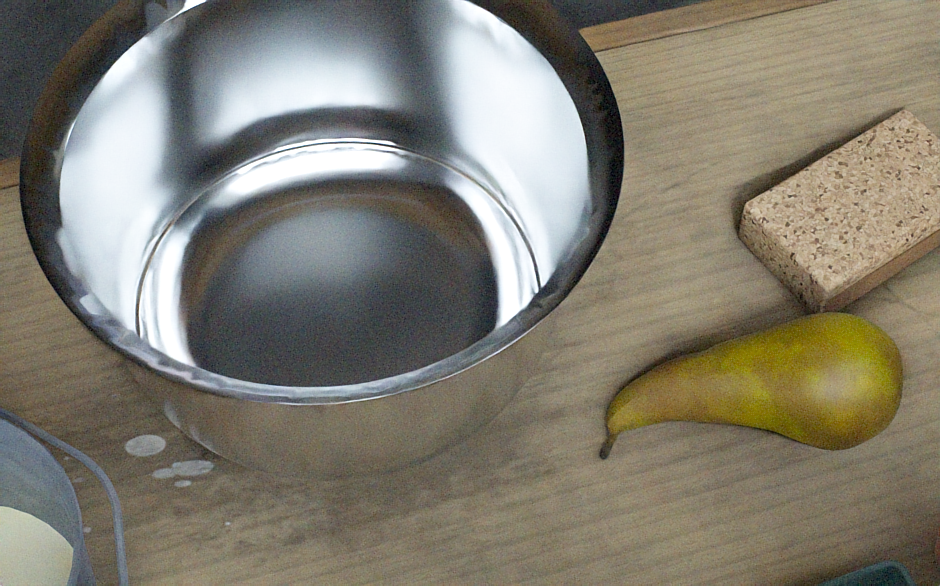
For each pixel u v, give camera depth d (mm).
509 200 815
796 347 727
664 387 749
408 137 836
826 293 783
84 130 728
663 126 873
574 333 800
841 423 721
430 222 832
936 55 903
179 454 763
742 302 810
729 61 900
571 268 665
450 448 728
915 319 804
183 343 790
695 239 832
